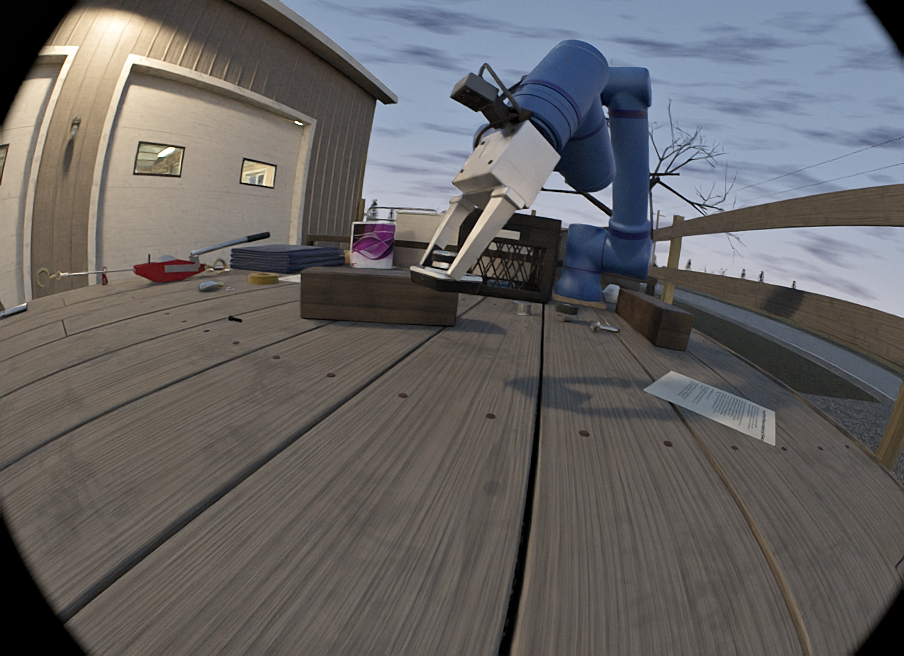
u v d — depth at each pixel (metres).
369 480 0.189
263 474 0.167
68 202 0.824
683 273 2.084
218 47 1.724
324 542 0.131
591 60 0.310
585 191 0.506
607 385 0.402
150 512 0.094
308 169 4.039
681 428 0.290
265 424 0.222
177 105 1.722
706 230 1.717
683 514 0.166
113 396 0.166
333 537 0.136
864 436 0.872
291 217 4.125
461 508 0.177
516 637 0.093
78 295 0.397
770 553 0.104
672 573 0.118
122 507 0.081
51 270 0.780
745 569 0.101
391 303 0.564
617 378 0.430
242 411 0.229
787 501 0.145
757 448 0.235
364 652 0.075
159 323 0.374
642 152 0.782
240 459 0.173
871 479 0.105
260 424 0.220
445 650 0.083
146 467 0.122
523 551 0.168
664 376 0.450
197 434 0.179
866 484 0.105
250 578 0.092
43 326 0.183
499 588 0.120
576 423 0.298
